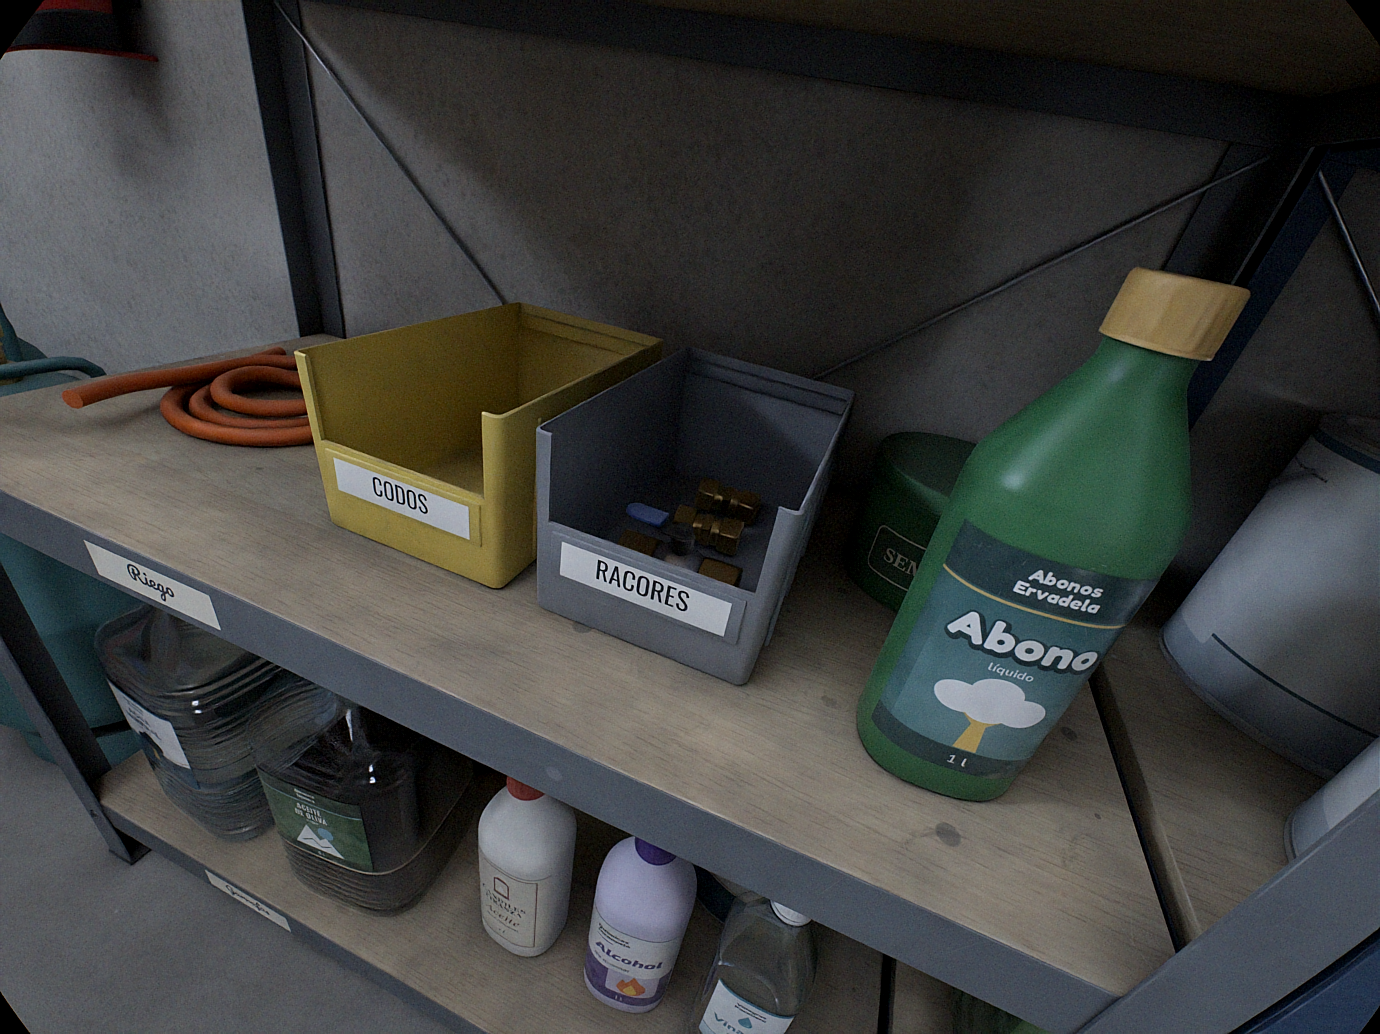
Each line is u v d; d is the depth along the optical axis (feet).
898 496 1.367
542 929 1.841
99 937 2.093
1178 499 0.720
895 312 1.702
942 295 1.642
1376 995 0.640
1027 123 1.418
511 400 1.898
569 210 1.898
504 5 1.676
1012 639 0.828
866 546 1.480
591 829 2.334
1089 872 0.938
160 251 2.610
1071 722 1.223
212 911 2.222
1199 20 0.958
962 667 0.877
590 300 2.011
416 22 1.803
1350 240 1.295
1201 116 1.294
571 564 1.143
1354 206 1.287
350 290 2.343
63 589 2.102
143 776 2.216
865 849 0.908
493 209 1.985
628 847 1.612
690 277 1.861
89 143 2.476
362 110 1.990
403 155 2.011
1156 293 0.662
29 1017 1.841
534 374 1.875
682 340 1.962
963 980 0.887
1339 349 1.403
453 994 1.819
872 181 1.580
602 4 1.592
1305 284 1.374
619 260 1.915
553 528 1.125
